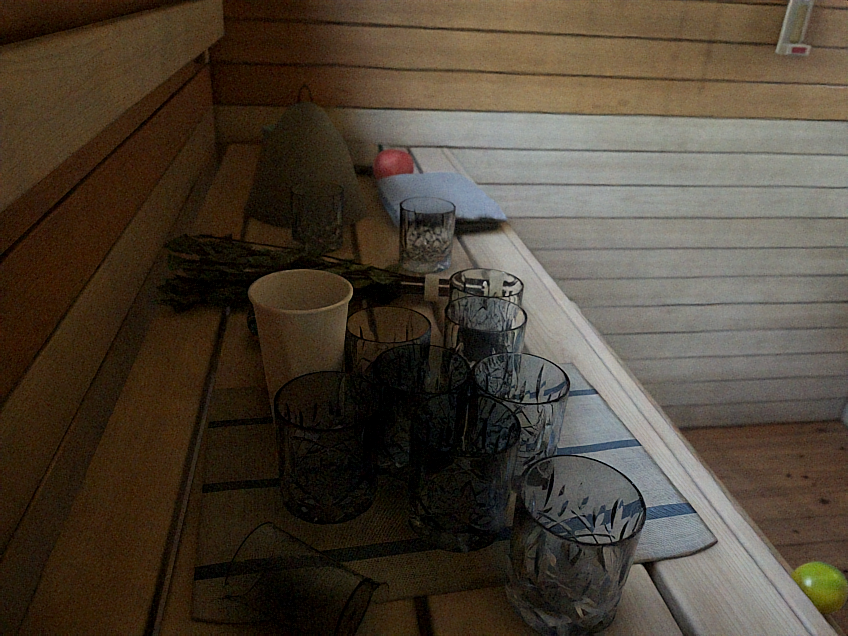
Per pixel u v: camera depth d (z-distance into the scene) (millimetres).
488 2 1611
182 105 1222
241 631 442
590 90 1745
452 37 1634
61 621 441
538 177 1830
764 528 1907
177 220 1156
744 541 541
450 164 1590
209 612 450
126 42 680
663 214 1940
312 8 1558
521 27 1648
